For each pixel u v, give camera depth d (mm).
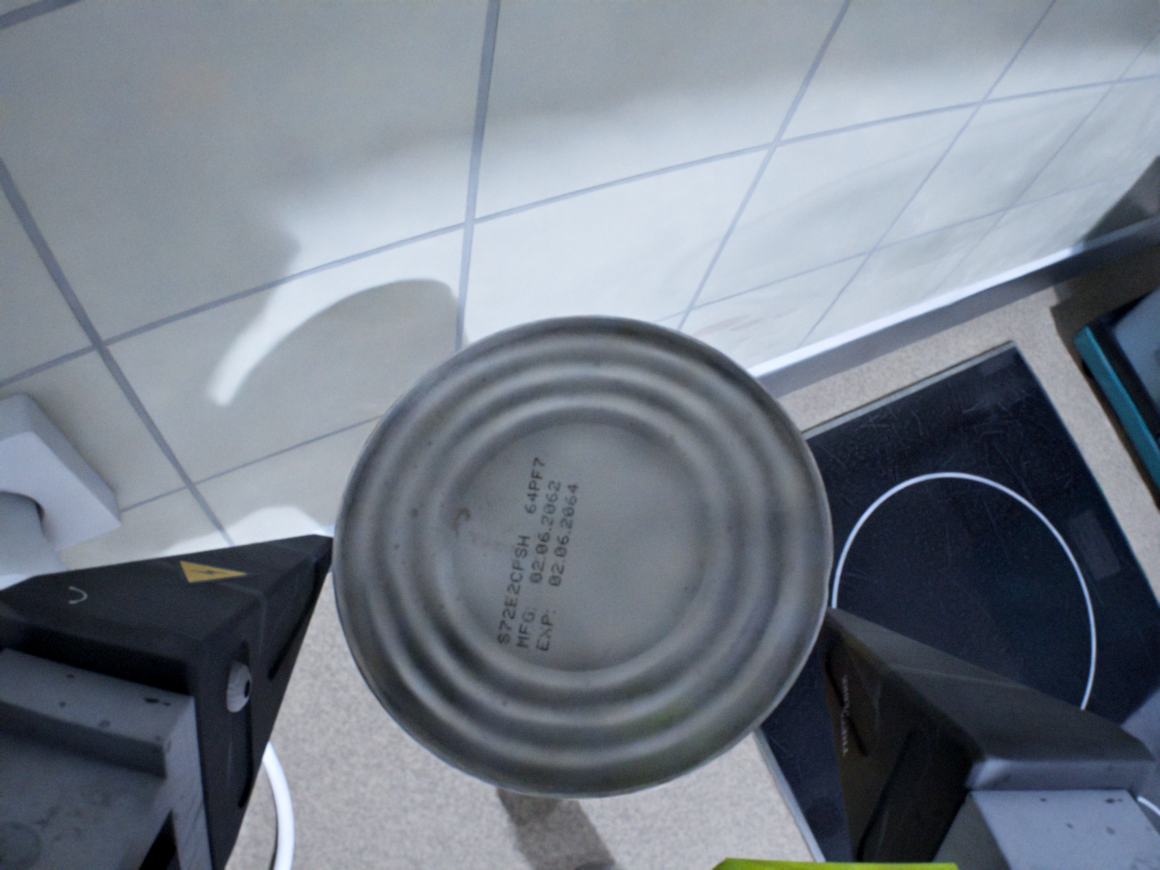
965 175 342
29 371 190
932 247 408
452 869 363
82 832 63
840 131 264
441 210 215
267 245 196
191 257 186
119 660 78
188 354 219
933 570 453
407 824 368
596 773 118
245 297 209
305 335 238
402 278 235
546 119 200
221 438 268
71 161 143
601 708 122
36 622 77
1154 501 504
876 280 416
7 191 140
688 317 353
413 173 197
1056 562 468
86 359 198
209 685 83
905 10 215
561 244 257
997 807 79
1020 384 515
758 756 405
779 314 398
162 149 153
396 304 246
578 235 256
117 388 216
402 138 184
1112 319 507
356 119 172
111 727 72
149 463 260
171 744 73
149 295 190
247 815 358
